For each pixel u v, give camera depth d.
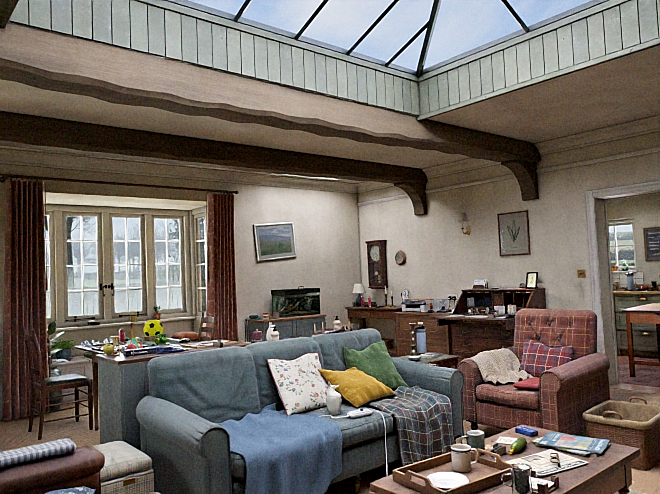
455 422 3.808
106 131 4.807
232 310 6.931
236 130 5.154
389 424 3.351
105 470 2.684
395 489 2.157
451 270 7.261
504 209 6.649
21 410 5.447
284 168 6.041
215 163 5.503
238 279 7.192
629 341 6.202
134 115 4.557
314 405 3.502
